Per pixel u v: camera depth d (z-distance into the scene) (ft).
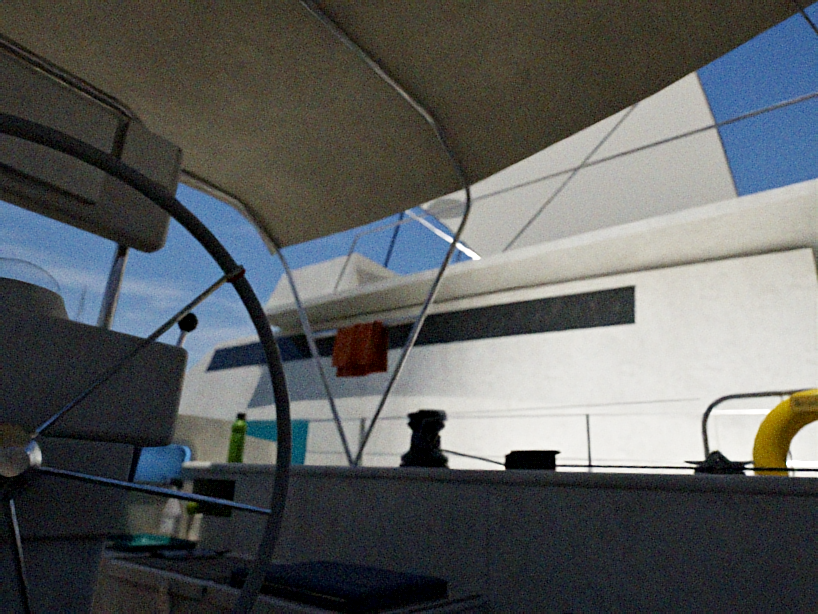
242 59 5.771
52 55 5.881
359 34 5.479
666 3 5.373
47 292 2.828
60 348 2.730
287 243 9.095
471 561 5.258
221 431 9.212
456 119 6.581
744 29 5.388
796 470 4.153
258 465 7.462
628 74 5.848
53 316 2.750
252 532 7.195
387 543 5.888
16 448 2.259
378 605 4.200
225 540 7.470
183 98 6.373
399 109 6.489
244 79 6.034
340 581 4.428
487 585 5.099
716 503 4.199
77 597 2.679
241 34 5.473
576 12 5.434
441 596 4.847
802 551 3.816
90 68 6.027
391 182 7.519
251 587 3.101
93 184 3.737
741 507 4.097
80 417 2.754
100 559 2.800
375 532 6.022
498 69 6.018
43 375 2.652
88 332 2.847
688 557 4.209
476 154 6.831
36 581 2.556
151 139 4.136
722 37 5.466
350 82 6.077
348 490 6.419
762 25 5.336
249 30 5.426
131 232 3.984
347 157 7.386
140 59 5.821
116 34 5.510
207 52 5.690
